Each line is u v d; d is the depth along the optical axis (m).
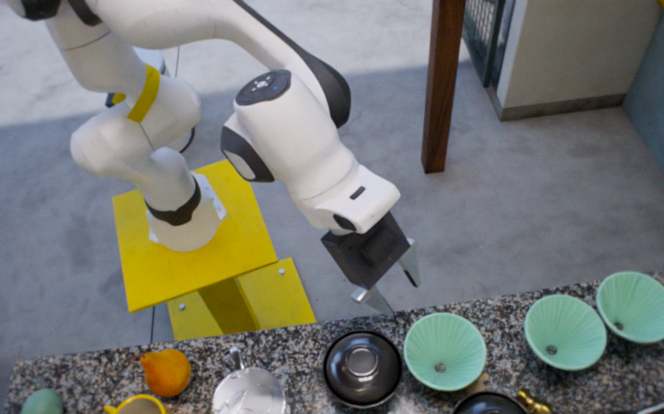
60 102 2.600
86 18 0.664
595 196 2.018
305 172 0.586
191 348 0.879
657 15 1.909
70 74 2.730
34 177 2.307
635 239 1.892
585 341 0.779
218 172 1.348
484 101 2.368
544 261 1.870
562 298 0.795
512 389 0.798
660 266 1.819
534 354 0.828
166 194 1.070
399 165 2.184
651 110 2.075
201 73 2.637
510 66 2.058
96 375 0.861
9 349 1.818
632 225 1.928
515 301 0.884
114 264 2.001
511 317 0.868
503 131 2.253
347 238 0.639
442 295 1.825
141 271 1.190
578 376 0.801
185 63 2.697
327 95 0.666
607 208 1.981
